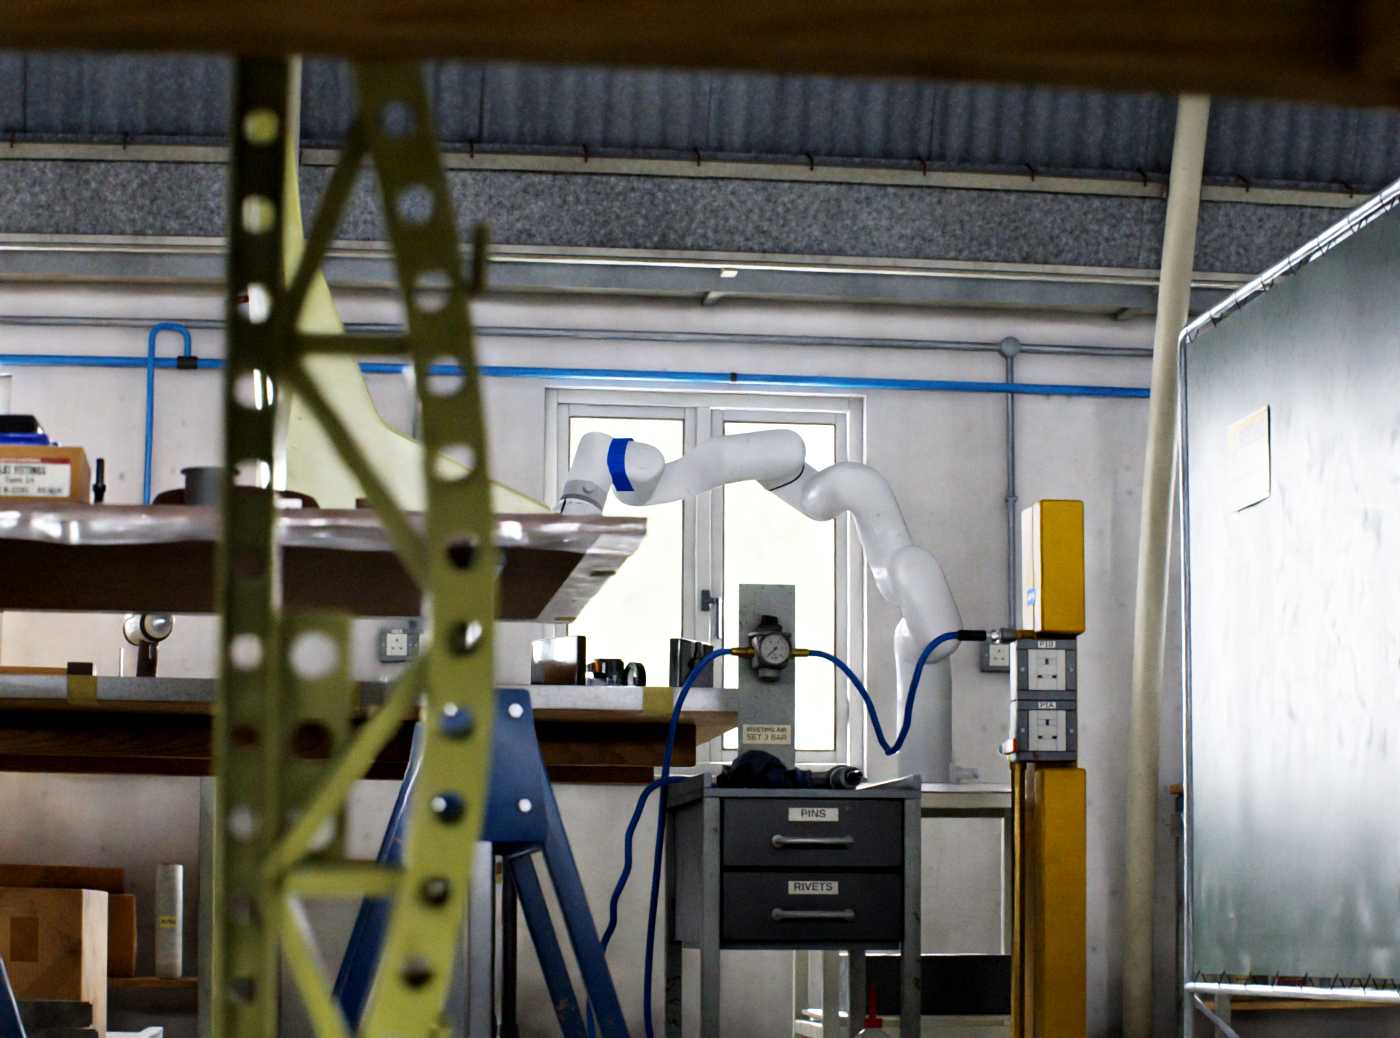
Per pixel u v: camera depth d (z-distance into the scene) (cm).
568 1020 381.4
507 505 362.2
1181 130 800.3
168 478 830.9
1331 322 636.0
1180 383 744.9
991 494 861.5
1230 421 705.8
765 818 418.4
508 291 850.0
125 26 119.4
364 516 316.0
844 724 853.0
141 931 813.8
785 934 416.7
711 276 819.2
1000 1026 489.7
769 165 798.4
